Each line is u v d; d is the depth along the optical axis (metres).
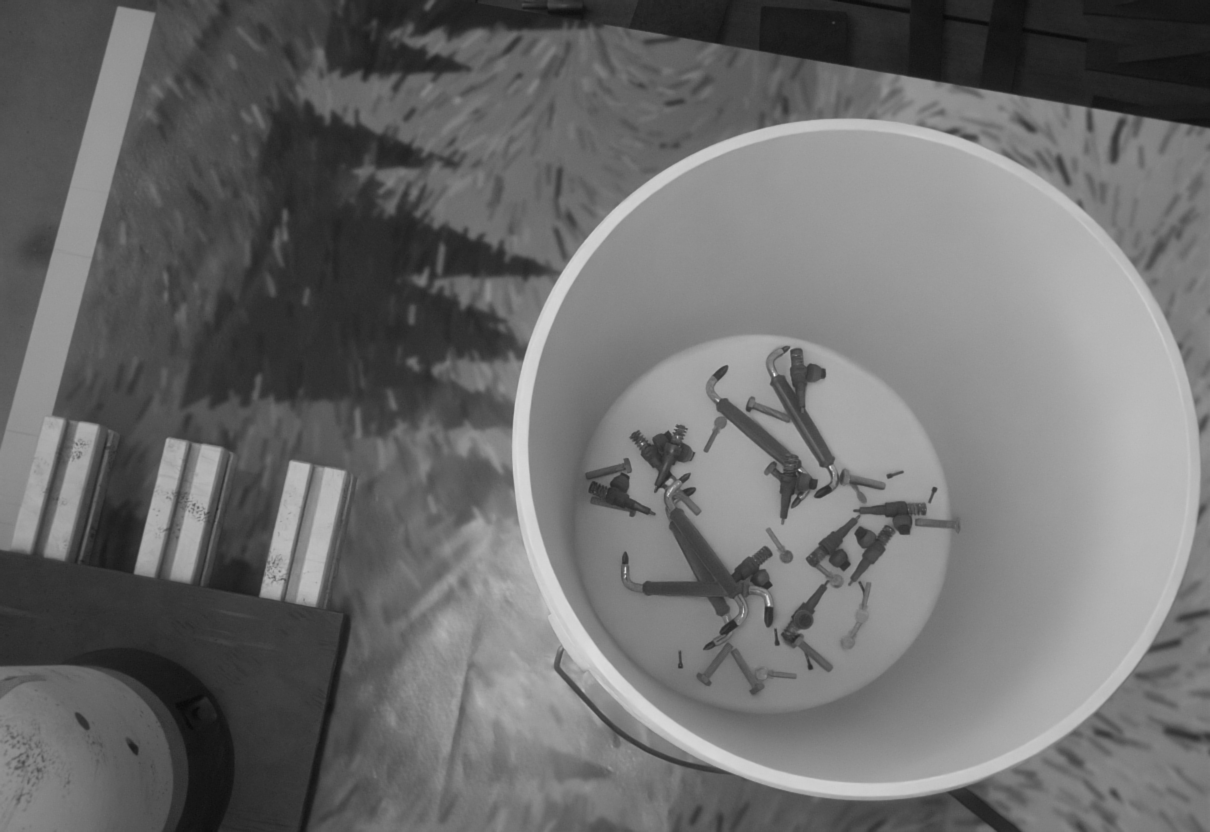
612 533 0.928
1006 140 0.988
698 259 0.753
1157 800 0.904
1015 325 0.726
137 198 0.976
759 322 0.920
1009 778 0.906
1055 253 0.641
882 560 0.926
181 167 0.980
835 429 0.942
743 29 1.561
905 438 0.941
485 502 0.938
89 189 0.980
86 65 1.782
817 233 0.747
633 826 0.899
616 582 0.922
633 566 0.924
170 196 0.976
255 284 0.965
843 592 0.922
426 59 0.996
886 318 0.846
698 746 0.564
